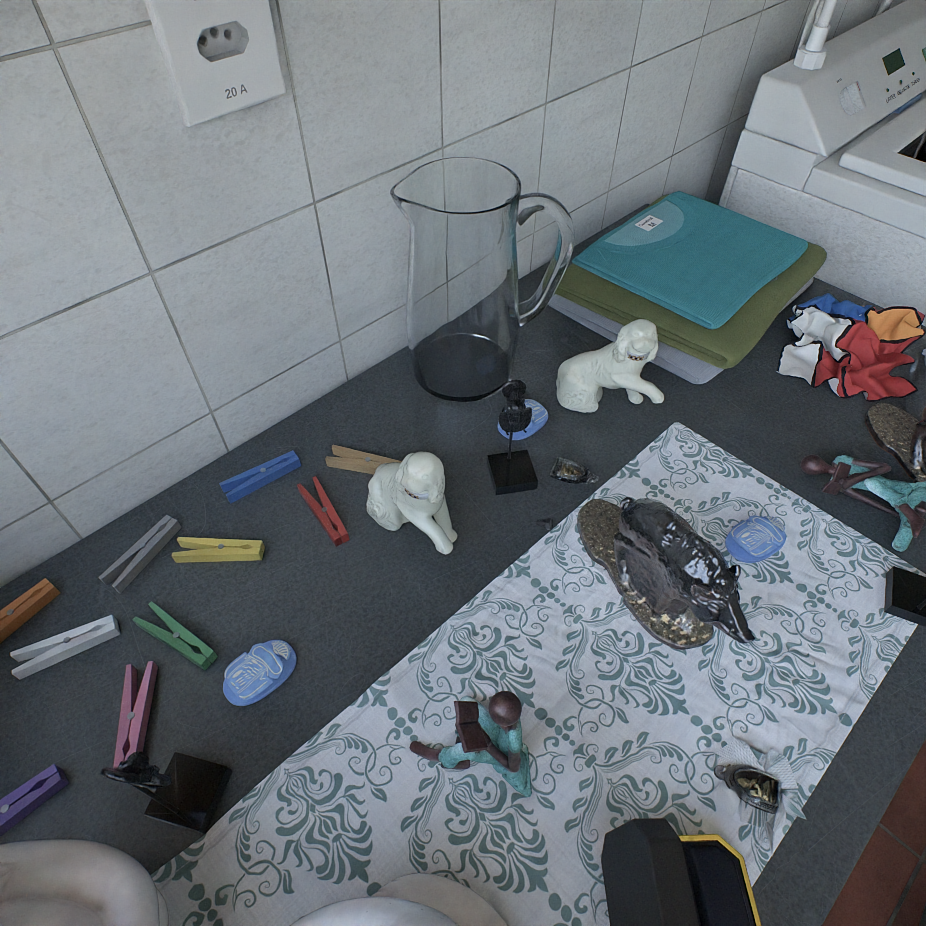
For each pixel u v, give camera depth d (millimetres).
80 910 311
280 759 450
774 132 863
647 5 707
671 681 485
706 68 862
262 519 582
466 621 516
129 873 332
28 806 424
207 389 581
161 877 401
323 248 583
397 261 658
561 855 412
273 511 587
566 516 583
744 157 910
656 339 591
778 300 708
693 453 630
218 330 553
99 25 377
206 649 491
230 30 430
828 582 538
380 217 610
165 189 456
